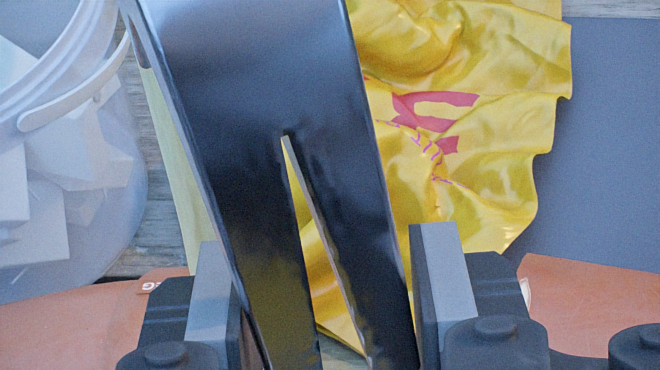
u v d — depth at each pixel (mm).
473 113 924
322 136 194
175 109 188
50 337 766
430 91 941
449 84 952
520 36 941
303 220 877
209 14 185
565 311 717
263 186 194
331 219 199
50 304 786
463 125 923
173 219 934
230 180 193
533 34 937
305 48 189
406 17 933
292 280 202
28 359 761
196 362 191
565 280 732
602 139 927
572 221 898
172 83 187
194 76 187
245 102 189
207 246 228
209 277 217
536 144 916
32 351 763
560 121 938
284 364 209
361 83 192
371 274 205
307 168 195
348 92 192
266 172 194
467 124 923
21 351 764
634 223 893
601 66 957
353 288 205
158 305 220
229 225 195
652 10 980
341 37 190
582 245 889
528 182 885
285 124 192
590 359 194
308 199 202
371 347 212
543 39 935
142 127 976
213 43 186
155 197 945
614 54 961
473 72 950
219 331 201
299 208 872
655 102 938
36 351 762
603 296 722
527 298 722
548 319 716
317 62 190
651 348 183
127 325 754
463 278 210
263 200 195
